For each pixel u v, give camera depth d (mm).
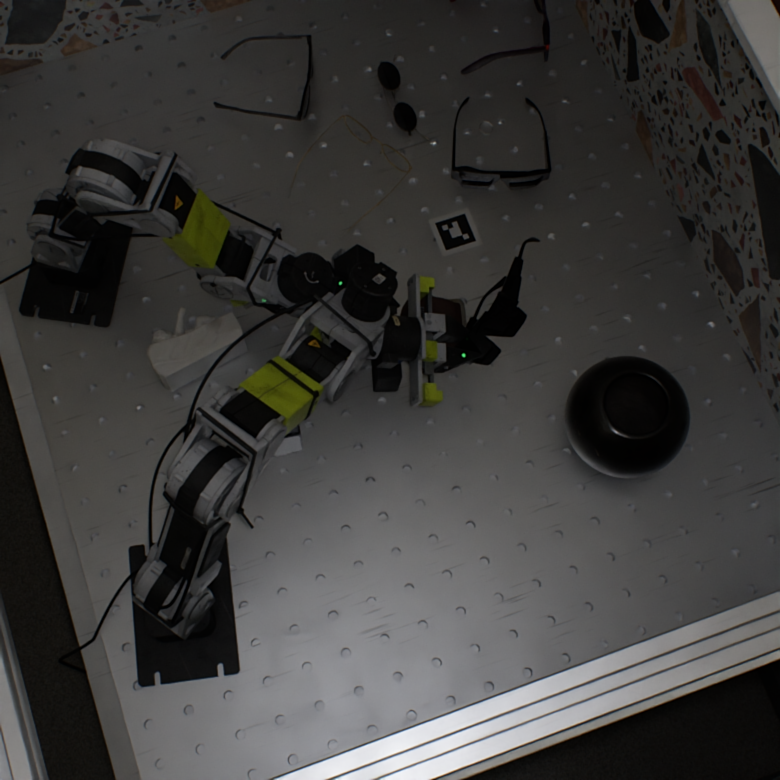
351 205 1690
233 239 1473
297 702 1472
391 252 1667
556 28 1784
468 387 1603
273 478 1563
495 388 1602
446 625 1502
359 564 1538
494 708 840
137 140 1723
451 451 1574
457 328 1458
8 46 1707
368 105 1742
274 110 1739
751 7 1008
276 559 1528
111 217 1366
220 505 1238
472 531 1540
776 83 984
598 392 1472
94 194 1333
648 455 1461
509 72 1760
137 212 1327
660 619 1504
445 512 1548
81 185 1335
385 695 1474
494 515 1547
